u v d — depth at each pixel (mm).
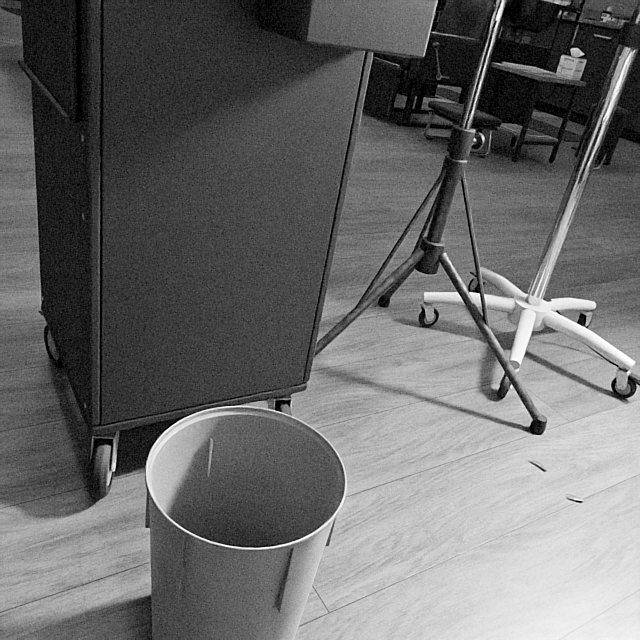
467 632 890
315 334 1062
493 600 947
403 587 939
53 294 1050
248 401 1056
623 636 932
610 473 1275
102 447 948
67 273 918
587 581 1013
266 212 889
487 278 1835
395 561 979
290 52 789
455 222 2577
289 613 690
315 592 904
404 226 2416
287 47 784
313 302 1023
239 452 799
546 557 1043
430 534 1042
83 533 922
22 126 2685
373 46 717
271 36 766
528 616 933
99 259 792
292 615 701
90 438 1099
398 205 2644
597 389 1568
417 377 1468
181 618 668
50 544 896
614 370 1675
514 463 1248
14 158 2309
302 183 897
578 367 1653
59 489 987
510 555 1033
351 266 1979
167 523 612
